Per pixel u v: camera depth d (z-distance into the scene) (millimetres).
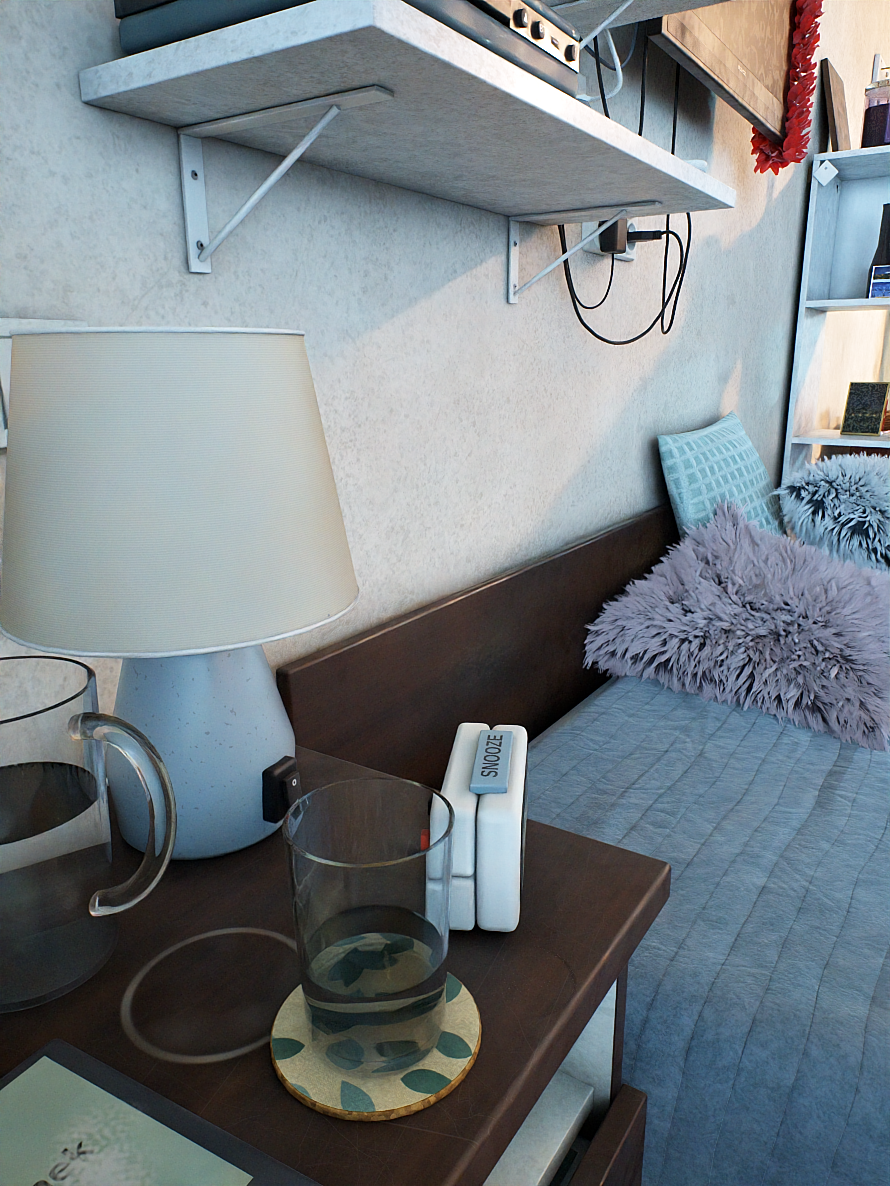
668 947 736
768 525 1651
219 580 434
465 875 439
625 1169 539
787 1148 624
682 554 1453
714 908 792
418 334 930
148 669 500
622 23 1013
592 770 1056
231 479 434
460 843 434
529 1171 506
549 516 1268
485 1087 356
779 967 714
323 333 804
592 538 1330
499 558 1156
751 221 1925
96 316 606
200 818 506
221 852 518
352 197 811
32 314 566
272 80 529
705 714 1220
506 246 1057
